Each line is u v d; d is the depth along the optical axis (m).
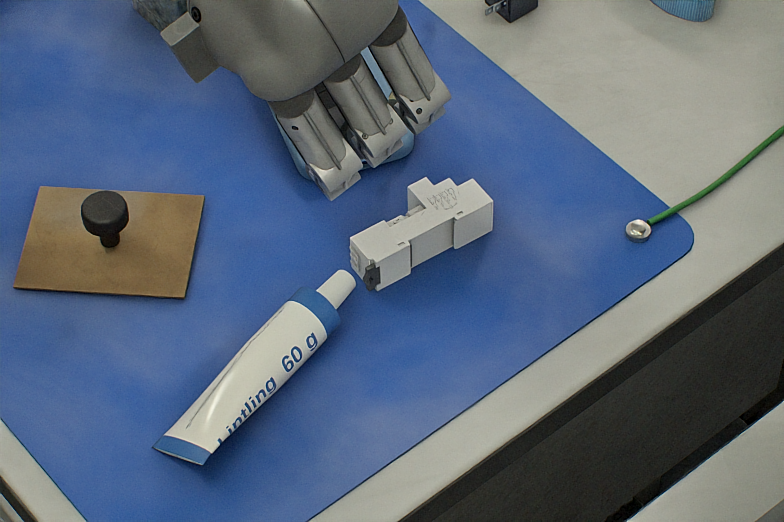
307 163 1.030
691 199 1.183
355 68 0.990
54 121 1.240
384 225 1.144
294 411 1.095
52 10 1.304
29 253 1.165
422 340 1.125
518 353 1.117
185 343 1.127
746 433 1.082
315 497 1.059
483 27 1.288
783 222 1.177
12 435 1.091
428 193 1.159
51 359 1.122
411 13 1.295
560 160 1.210
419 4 1.301
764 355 1.485
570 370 1.111
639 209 1.184
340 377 1.109
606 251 1.163
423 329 1.130
